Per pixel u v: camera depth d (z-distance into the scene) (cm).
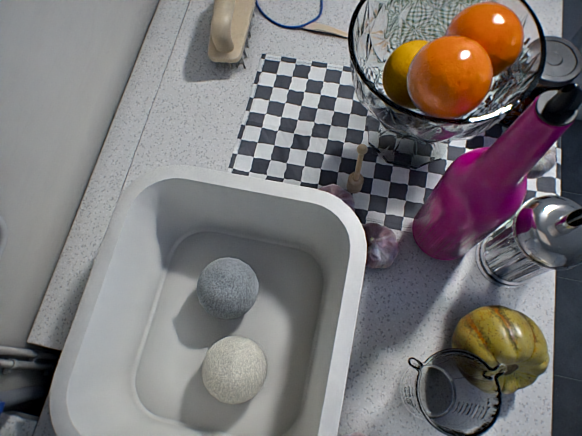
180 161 64.5
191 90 68.4
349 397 53.5
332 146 64.4
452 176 44.5
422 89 43.1
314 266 58.4
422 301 56.8
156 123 66.7
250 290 52.0
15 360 54.6
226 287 50.7
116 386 51.3
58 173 57.6
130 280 51.6
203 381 49.8
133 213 50.2
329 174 62.9
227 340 50.3
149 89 68.8
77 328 45.3
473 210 43.4
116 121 67.1
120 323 50.8
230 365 47.9
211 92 68.2
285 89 67.7
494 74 49.0
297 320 56.2
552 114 32.2
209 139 65.5
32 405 61.6
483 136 64.1
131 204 49.6
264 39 71.1
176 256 59.5
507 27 46.0
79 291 58.8
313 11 72.6
